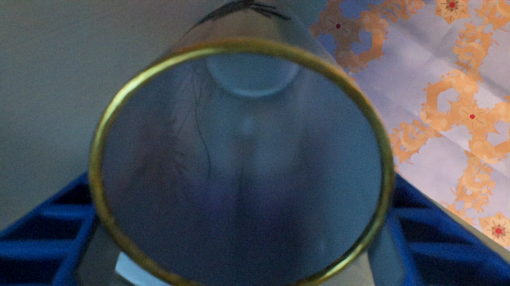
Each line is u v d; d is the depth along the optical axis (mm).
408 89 507
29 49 196
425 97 507
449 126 506
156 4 277
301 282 106
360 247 99
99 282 96
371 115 83
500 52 513
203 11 364
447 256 91
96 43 242
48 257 89
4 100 204
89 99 277
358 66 507
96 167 88
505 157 505
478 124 507
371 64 508
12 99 208
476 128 507
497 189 502
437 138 504
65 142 287
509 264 88
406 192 107
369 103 82
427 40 509
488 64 511
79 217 97
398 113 505
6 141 227
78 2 206
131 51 287
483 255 90
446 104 508
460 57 509
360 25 510
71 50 225
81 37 225
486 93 507
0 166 238
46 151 272
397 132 503
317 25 509
